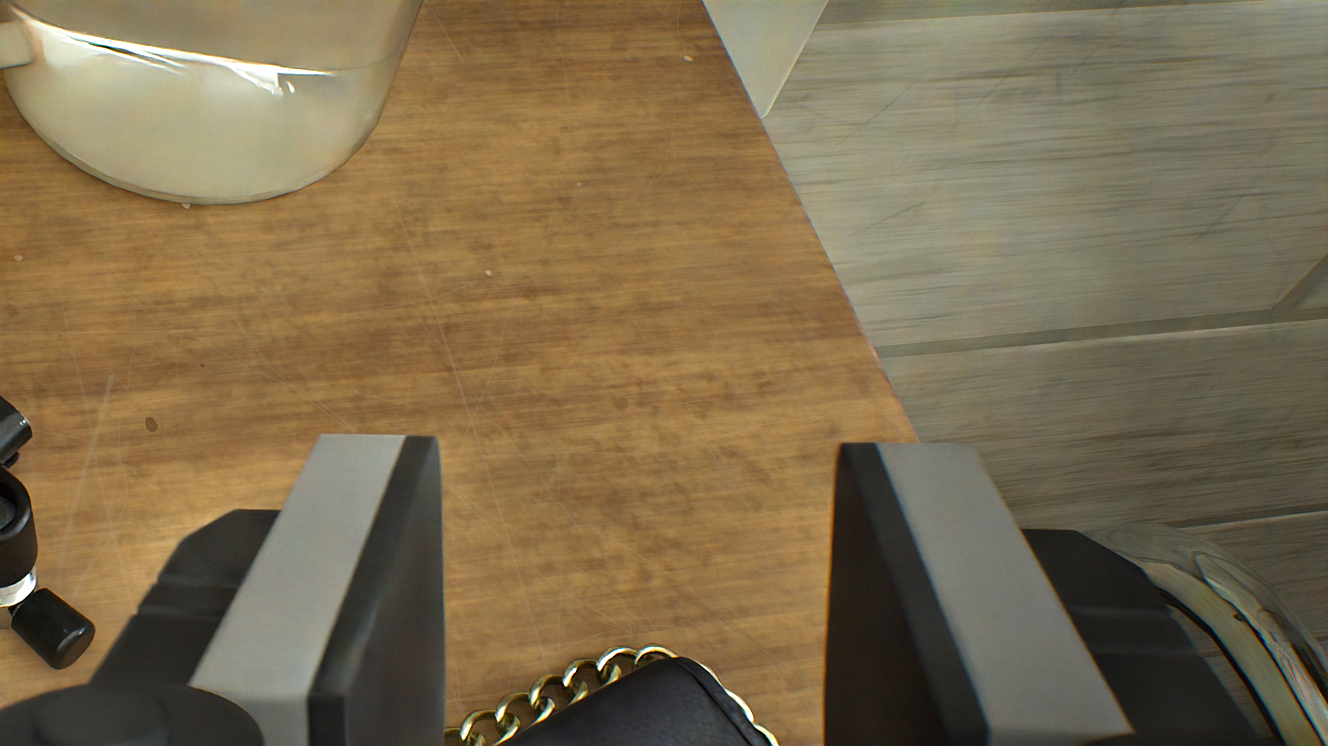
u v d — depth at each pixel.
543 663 0.342
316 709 0.071
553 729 0.320
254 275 0.389
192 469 0.358
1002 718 0.066
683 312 0.399
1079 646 0.071
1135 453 0.963
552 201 0.414
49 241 0.388
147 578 0.342
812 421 0.385
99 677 0.083
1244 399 0.933
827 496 0.374
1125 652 0.080
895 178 0.699
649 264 0.406
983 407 0.880
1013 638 0.072
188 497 0.354
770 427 0.383
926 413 0.873
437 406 0.375
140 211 0.396
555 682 0.338
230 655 0.075
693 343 0.394
